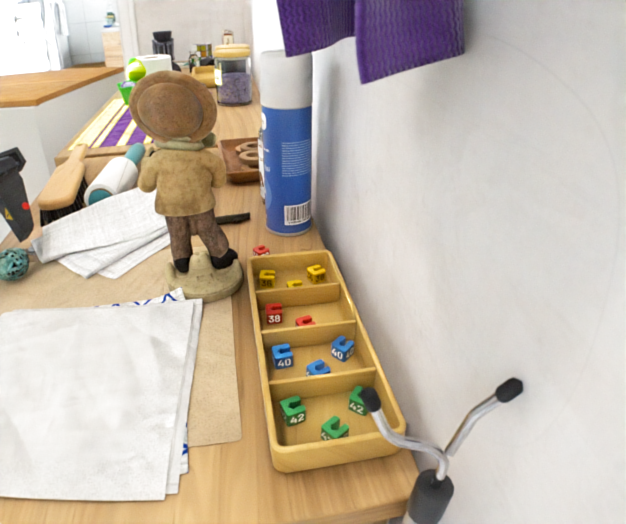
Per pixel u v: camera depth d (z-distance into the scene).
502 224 0.187
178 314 0.387
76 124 1.557
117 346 0.353
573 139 0.140
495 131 0.185
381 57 0.164
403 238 0.304
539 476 0.170
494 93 0.181
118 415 0.294
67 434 0.278
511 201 0.179
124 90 1.069
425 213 0.265
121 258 0.470
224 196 0.614
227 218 0.540
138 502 0.245
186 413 0.300
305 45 0.221
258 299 0.390
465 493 0.238
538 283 0.166
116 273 0.445
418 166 0.268
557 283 0.155
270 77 0.428
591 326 0.139
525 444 0.180
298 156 0.471
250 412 0.306
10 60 2.357
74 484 0.248
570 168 0.143
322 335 0.355
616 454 0.128
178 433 0.285
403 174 0.293
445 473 0.213
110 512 0.238
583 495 0.143
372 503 0.249
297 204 0.500
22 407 0.294
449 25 0.176
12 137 1.379
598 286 0.135
